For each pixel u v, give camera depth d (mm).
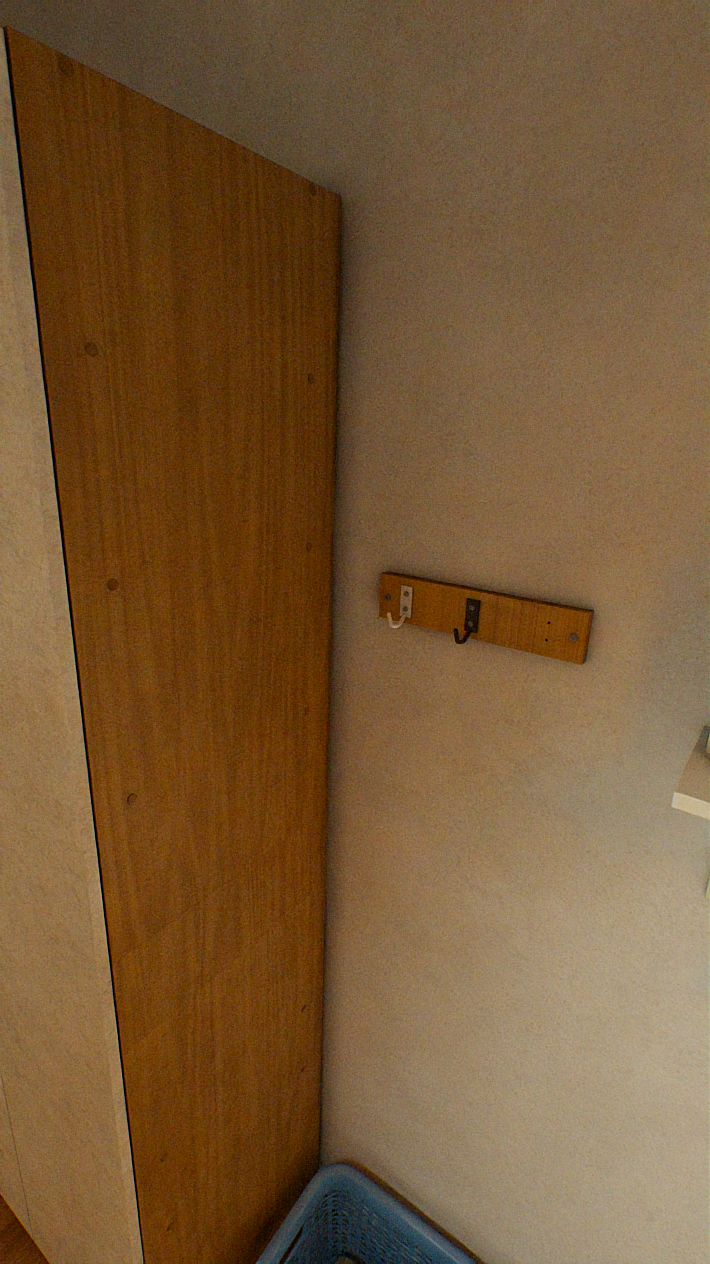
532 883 958
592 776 860
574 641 811
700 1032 856
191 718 843
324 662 1065
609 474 757
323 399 922
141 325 664
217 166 698
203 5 934
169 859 866
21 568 673
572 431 770
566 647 819
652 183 664
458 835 1020
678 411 699
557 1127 1043
